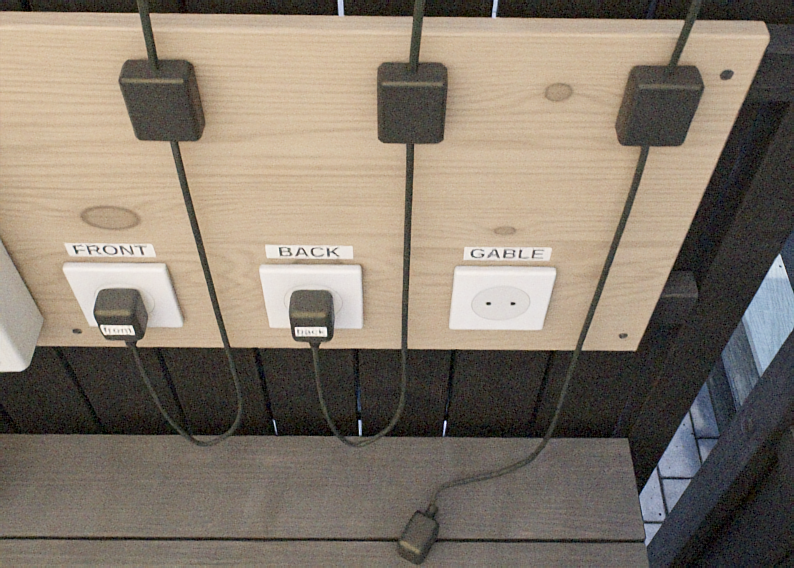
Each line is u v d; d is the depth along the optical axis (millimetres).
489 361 925
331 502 935
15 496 934
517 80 558
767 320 1920
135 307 706
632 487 951
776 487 1024
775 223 710
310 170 623
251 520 922
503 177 629
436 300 750
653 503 1959
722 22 538
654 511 1947
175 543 905
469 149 606
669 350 868
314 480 951
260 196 645
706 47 537
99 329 786
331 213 660
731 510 1159
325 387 969
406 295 713
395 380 957
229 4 572
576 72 553
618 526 923
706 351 864
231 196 645
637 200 648
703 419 2092
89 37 531
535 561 899
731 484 1098
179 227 673
